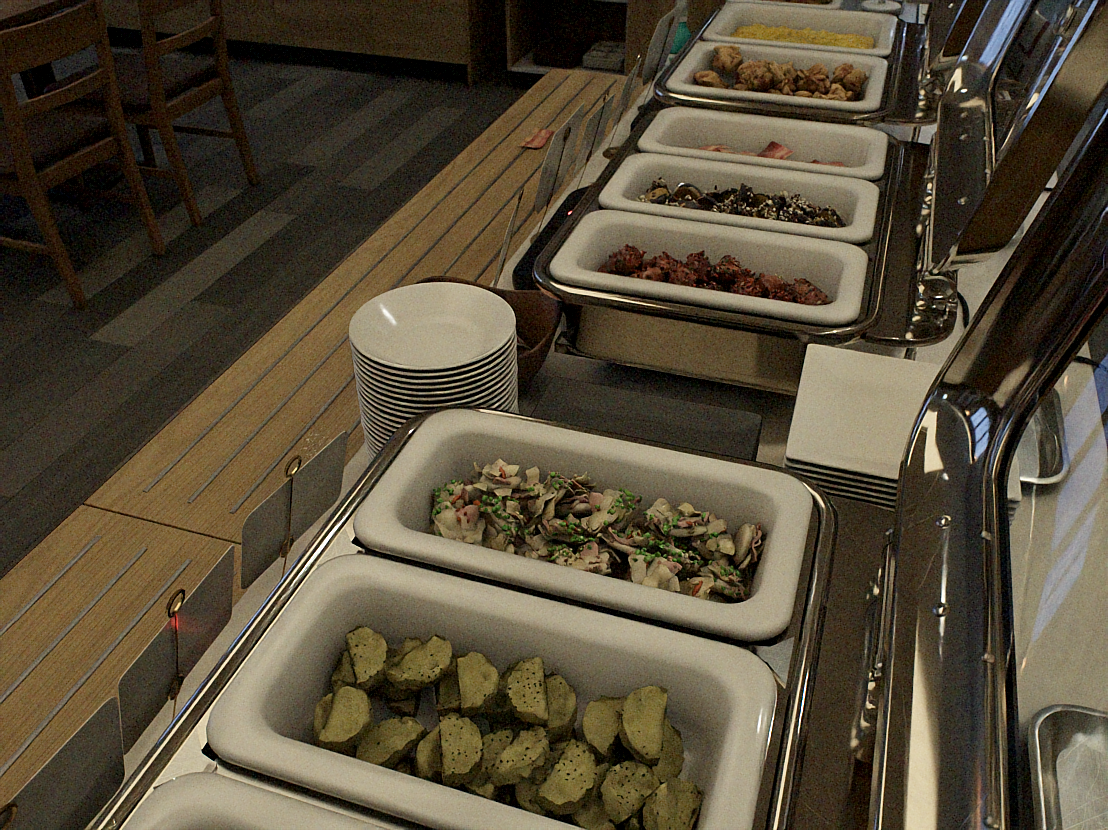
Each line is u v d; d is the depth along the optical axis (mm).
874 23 1852
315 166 3862
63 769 583
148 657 662
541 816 542
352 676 662
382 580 684
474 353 894
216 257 3249
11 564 2115
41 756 782
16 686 835
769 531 750
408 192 3665
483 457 835
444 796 550
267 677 617
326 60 4851
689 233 1127
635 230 1145
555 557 737
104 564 953
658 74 2087
